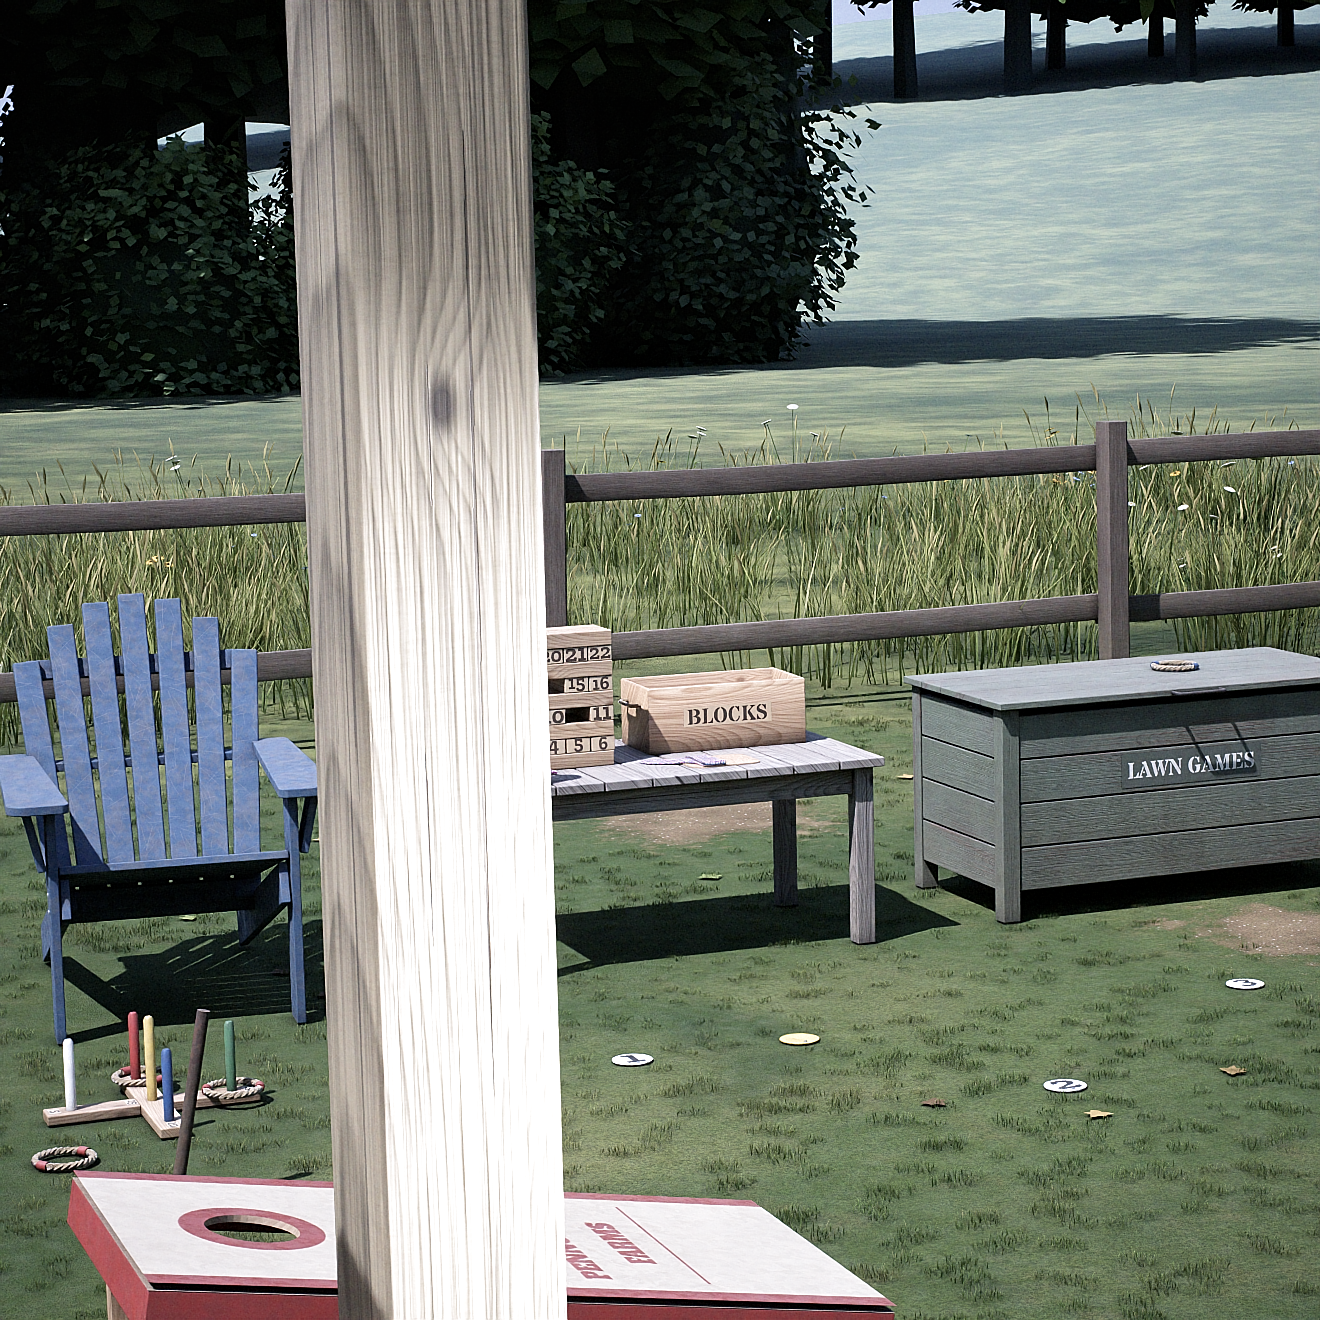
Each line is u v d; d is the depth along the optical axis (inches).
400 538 55.13
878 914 327.41
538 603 56.19
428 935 56.20
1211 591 488.78
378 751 55.45
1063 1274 214.23
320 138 55.04
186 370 1467.21
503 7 54.65
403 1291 56.84
